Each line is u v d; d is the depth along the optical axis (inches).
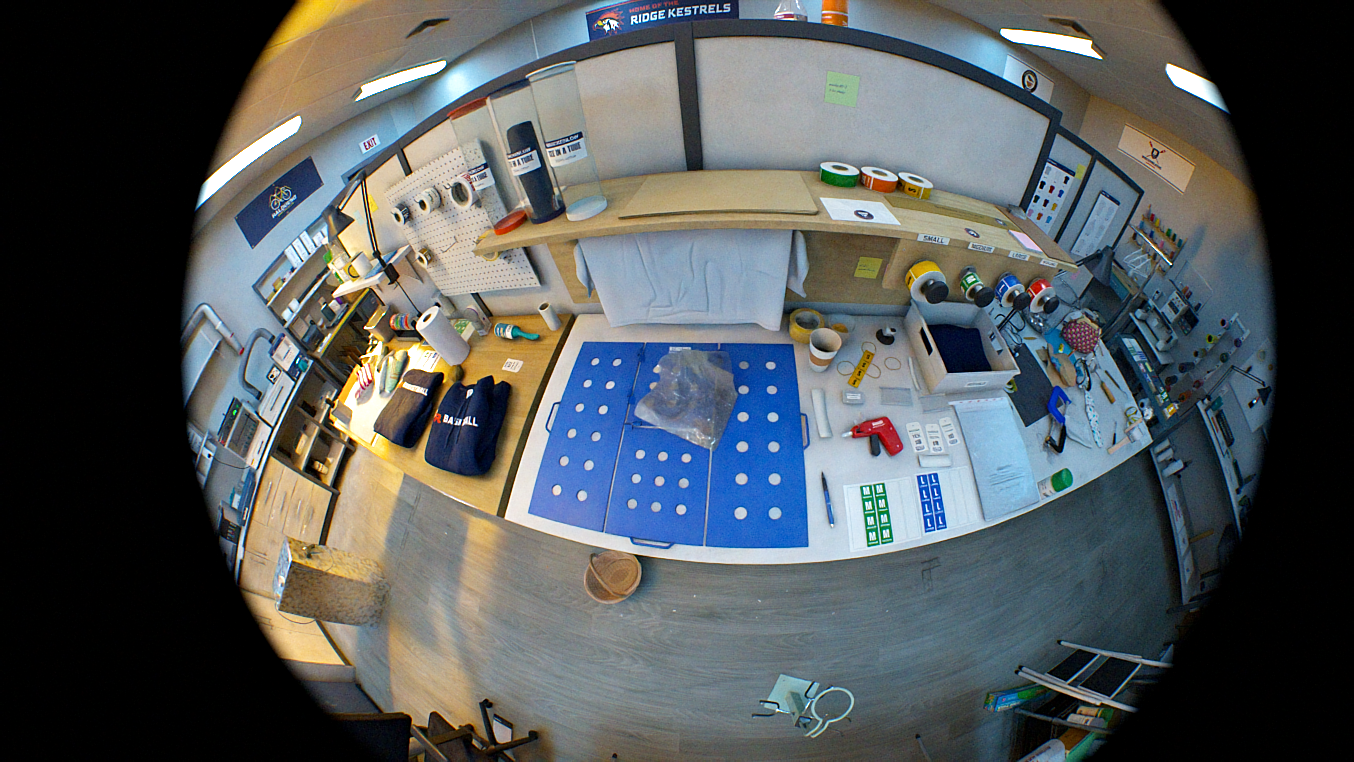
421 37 28.81
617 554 46.52
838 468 26.75
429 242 29.72
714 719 26.62
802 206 19.79
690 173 25.09
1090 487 41.37
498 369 35.65
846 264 33.40
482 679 23.72
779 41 16.96
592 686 29.43
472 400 27.06
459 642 28.17
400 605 27.97
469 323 42.41
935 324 38.11
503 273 35.09
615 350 37.04
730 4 65.94
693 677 32.91
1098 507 36.53
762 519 23.99
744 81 20.01
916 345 34.78
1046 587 30.18
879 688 27.71
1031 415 32.42
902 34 65.52
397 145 18.28
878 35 14.96
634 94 20.75
